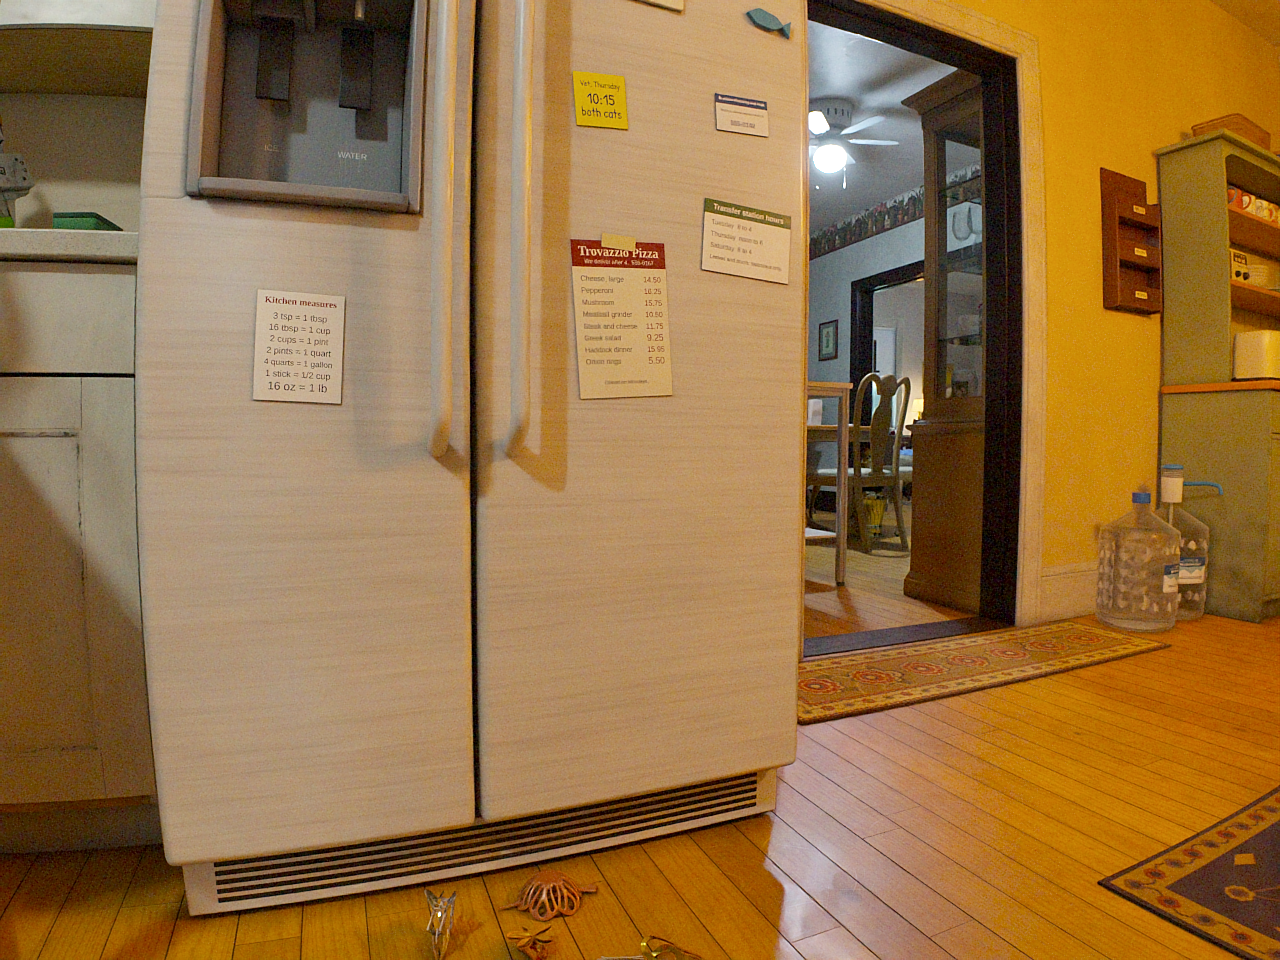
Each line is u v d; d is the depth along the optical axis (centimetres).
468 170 92.4
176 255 79.3
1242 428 249.4
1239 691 174.5
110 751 94.7
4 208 110.2
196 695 82.1
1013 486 251.5
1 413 87.9
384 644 90.7
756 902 97.4
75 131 137.5
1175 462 274.2
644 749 105.7
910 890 99.1
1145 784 127.5
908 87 415.2
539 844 105.1
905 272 597.5
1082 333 260.5
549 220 96.7
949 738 154.0
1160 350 281.3
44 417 90.2
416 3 87.8
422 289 90.7
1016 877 100.8
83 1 111.0
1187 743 144.7
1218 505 258.3
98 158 139.9
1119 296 258.8
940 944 86.9
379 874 96.1
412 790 92.7
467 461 94.1
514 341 89.5
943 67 389.1
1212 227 256.9
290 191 82.0
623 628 103.5
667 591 106.1
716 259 106.6
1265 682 180.0
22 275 88.0
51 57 120.2
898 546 457.4
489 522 95.3
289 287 84.5
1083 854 105.6
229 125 90.3
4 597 88.8
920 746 150.1
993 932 88.5
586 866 106.3
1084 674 195.2
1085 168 259.1
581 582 100.7
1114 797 123.4
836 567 327.0
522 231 88.7
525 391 90.0
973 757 143.8
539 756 99.4
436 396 86.0
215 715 83.0
